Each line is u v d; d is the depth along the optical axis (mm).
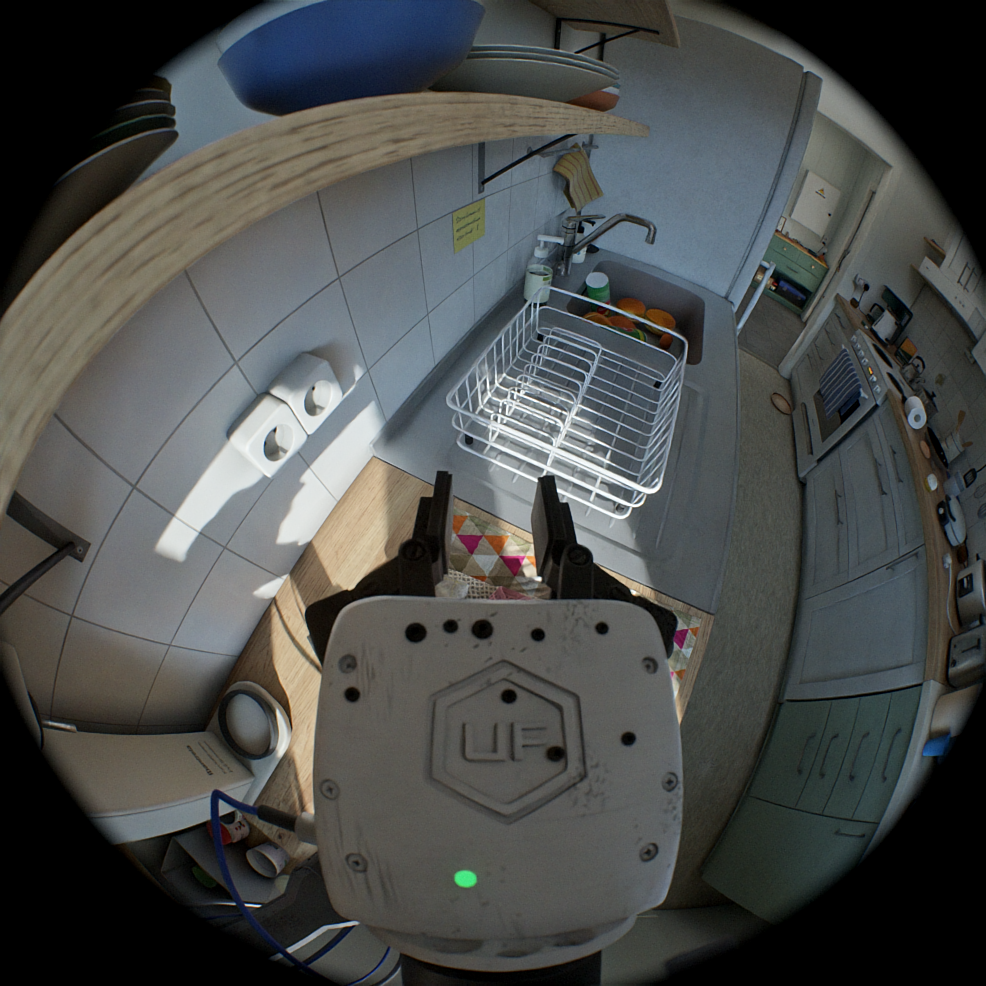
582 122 139
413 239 391
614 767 60
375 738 64
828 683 749
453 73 141
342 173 55
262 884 198
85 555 140
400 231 361
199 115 78
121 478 172
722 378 691
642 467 537
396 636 85
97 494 149
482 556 480
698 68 324
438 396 625
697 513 519
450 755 63
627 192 806
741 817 676
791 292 2649
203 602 299
